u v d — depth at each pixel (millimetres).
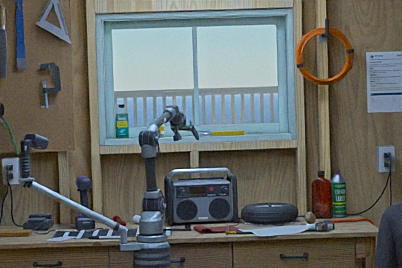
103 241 4404
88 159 5079
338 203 4908
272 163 5104
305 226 4505
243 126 5109
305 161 5019
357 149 5112
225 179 4958
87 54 5058
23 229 4778
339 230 4501
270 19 5091
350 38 5089
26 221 4820
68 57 4942
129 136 5096
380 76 5100
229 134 5034
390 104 5107
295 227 4628
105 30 5072
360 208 5125
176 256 4445
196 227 4630
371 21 5089
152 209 4165
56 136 4956
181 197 4802
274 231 4476
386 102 5106
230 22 5086
